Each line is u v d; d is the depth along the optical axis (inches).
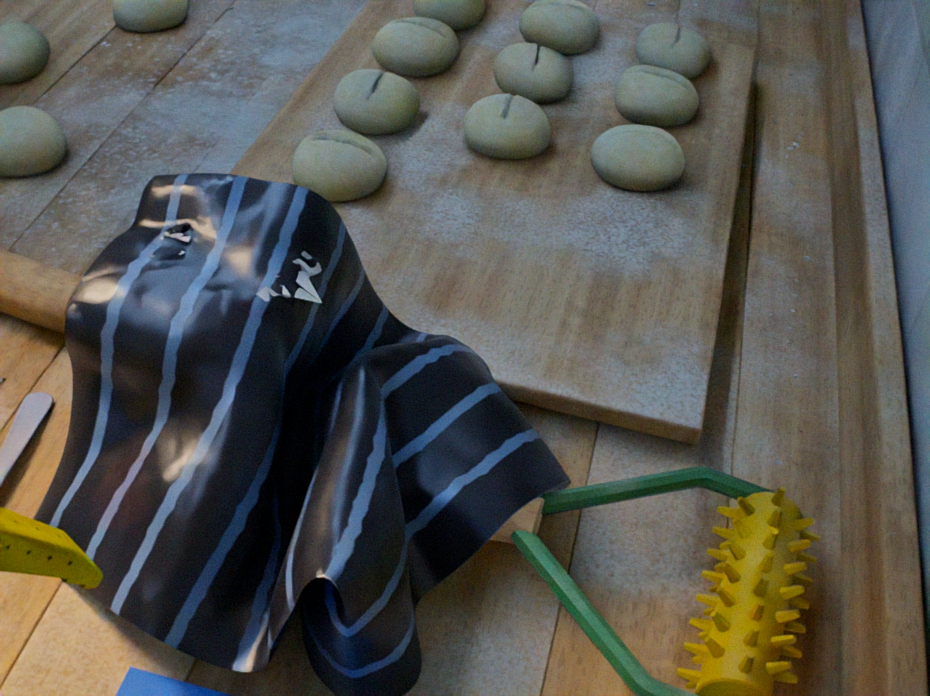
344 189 29.95
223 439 20.96
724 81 37.47
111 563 20.82
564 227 30.38
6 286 26.61
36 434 24.76
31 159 31.58
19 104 34.93
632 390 25.87
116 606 20.40
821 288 31.08
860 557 22.21
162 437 21.55
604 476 25.24
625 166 31.39
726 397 27.47
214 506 20.57
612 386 25.91
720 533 22.81
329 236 23.69
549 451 23.48
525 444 22.94
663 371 26.43
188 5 40.81
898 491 21.74
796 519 22.64
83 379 22.20
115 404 22.00
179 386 21.51
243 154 33.66
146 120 34.70
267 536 21.32
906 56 31.63
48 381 26.01
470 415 23.14
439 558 22.27
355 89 32.74
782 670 19.74
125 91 35.93
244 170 31.20
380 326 25.85
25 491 23.54
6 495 23.41
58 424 25.04
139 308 21.47
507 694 20.95
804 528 22.41
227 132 34.51
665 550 23.80
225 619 20.60
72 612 21.44
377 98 32.51
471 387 23.57
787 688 21.44
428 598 22.44
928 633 19.85
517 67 34.75
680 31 37.29
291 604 18.84
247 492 20.84
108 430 22.15
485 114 32.28
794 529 22.43
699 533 24.22
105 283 21.75
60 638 20.98
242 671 20.26
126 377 21.68
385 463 20.71
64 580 15.69
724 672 19.70
